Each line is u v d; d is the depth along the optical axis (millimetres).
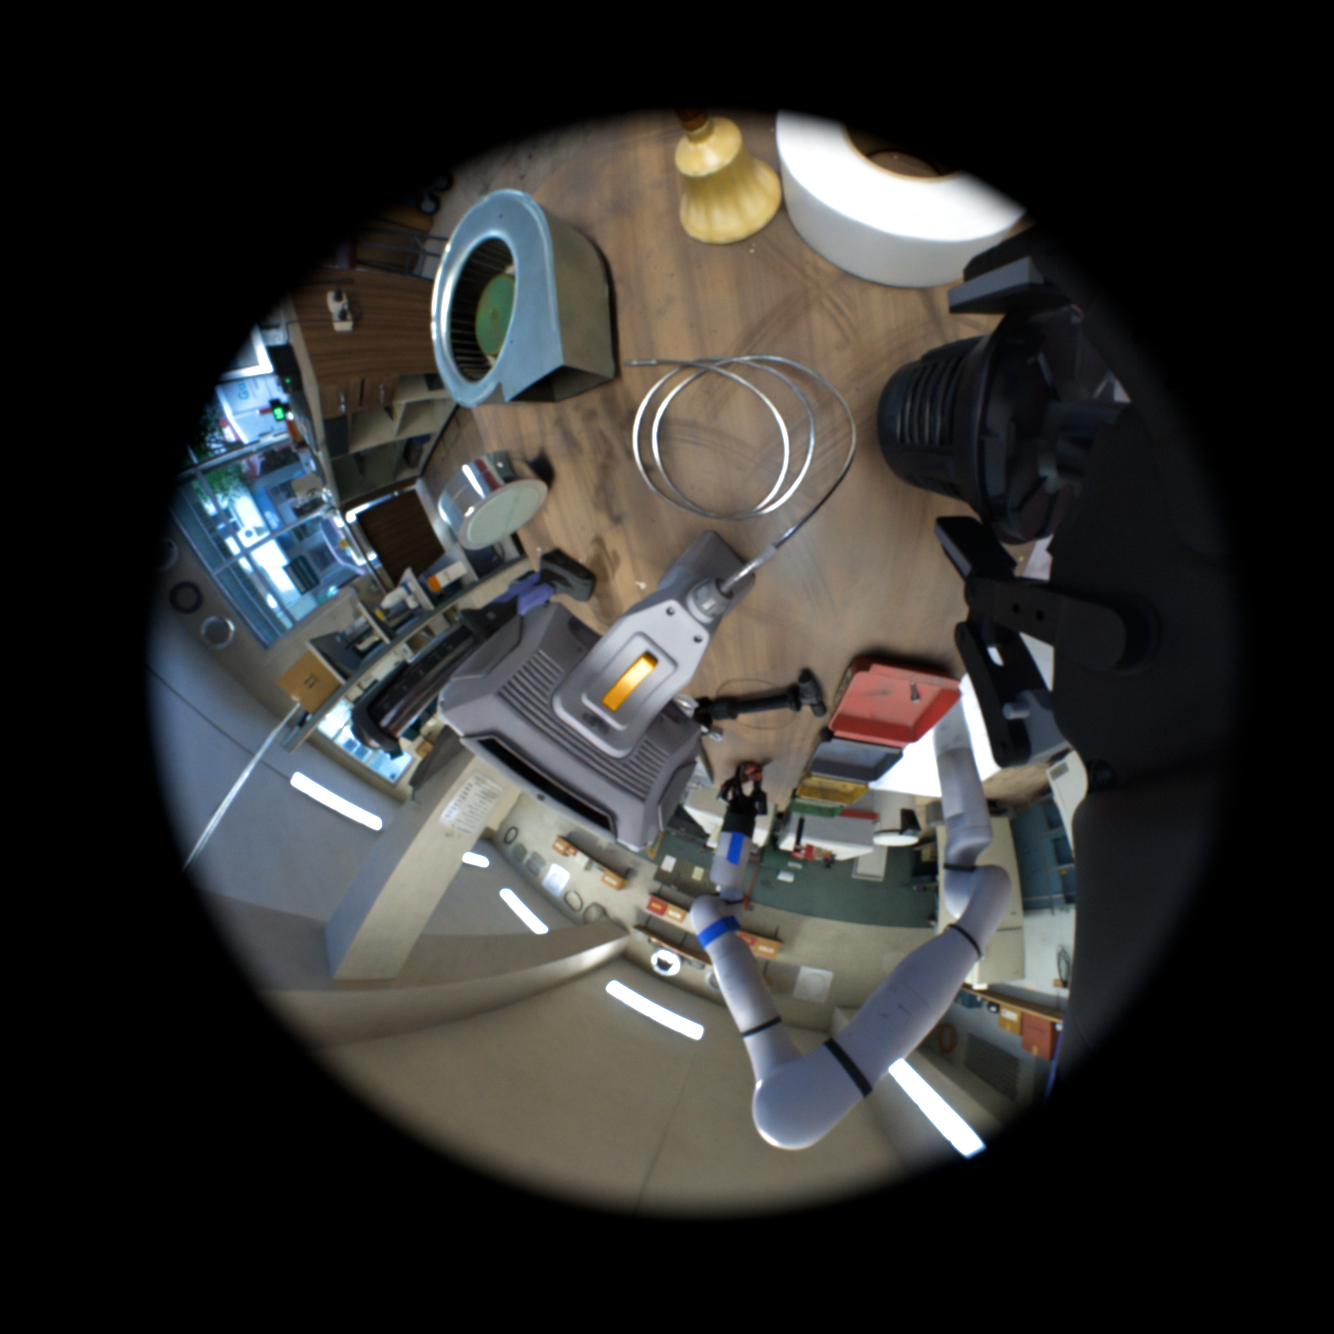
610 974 1716
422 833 634
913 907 2035
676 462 191
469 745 89
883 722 306
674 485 208
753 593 265
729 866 377
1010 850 992
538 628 126
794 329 82
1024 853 996
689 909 2800
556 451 208
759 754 519
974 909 135
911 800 1241
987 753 315
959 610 173
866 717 316
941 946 122
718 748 569
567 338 78
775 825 3421
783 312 73
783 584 244
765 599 265
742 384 121
